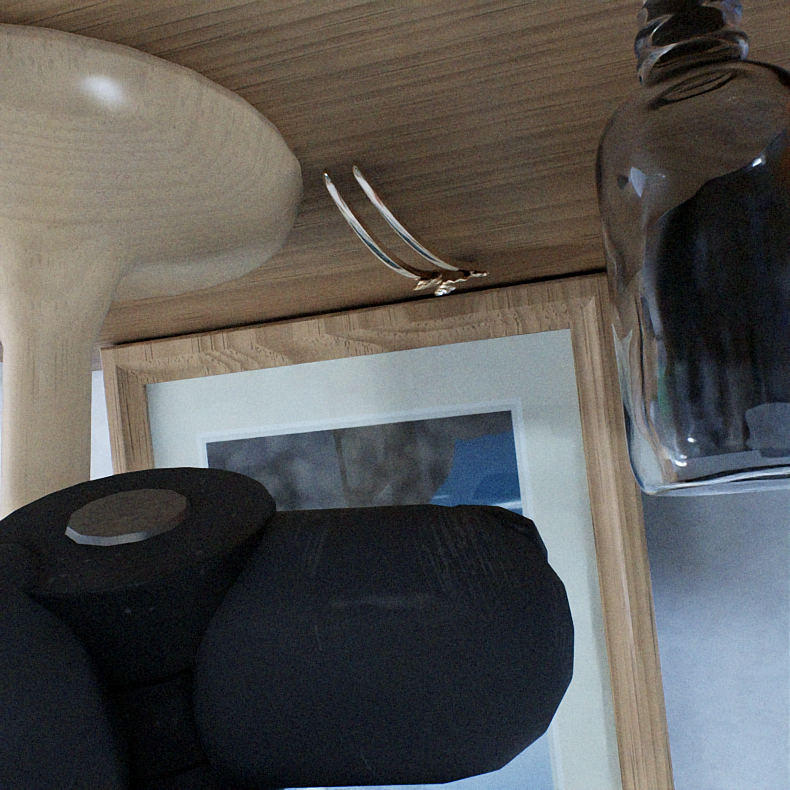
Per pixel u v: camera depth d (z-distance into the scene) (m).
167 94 0.180
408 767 0.052
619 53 0.190
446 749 0.051
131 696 0.050
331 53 0.183
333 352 0.368
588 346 0.334
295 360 0.373
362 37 0.178
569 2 0.171
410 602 0.051
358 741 0.051
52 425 0.209
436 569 0.052
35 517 0.059
